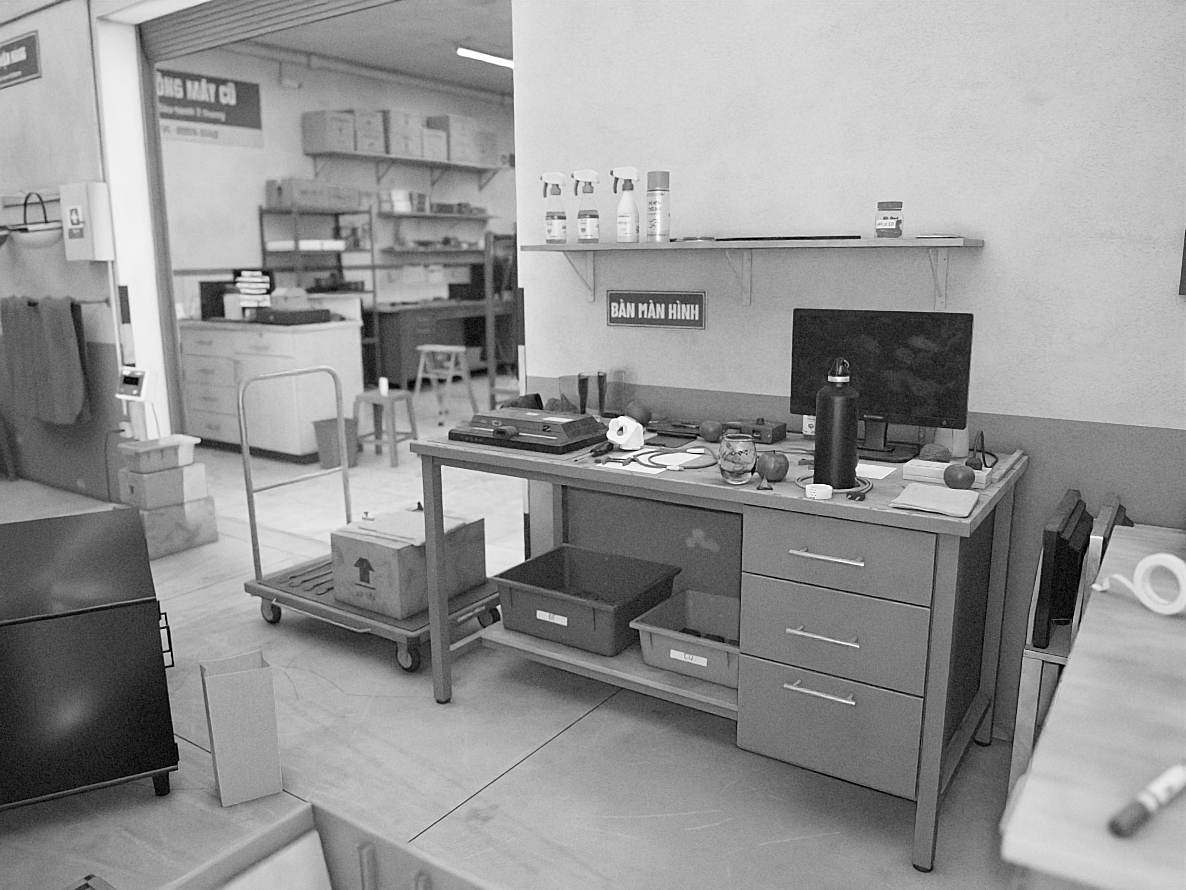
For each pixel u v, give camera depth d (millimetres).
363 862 1092
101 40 4335
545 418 2502
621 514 3045
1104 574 1288
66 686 2036
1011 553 2358
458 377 10141
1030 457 2291
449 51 8346
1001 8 2145
